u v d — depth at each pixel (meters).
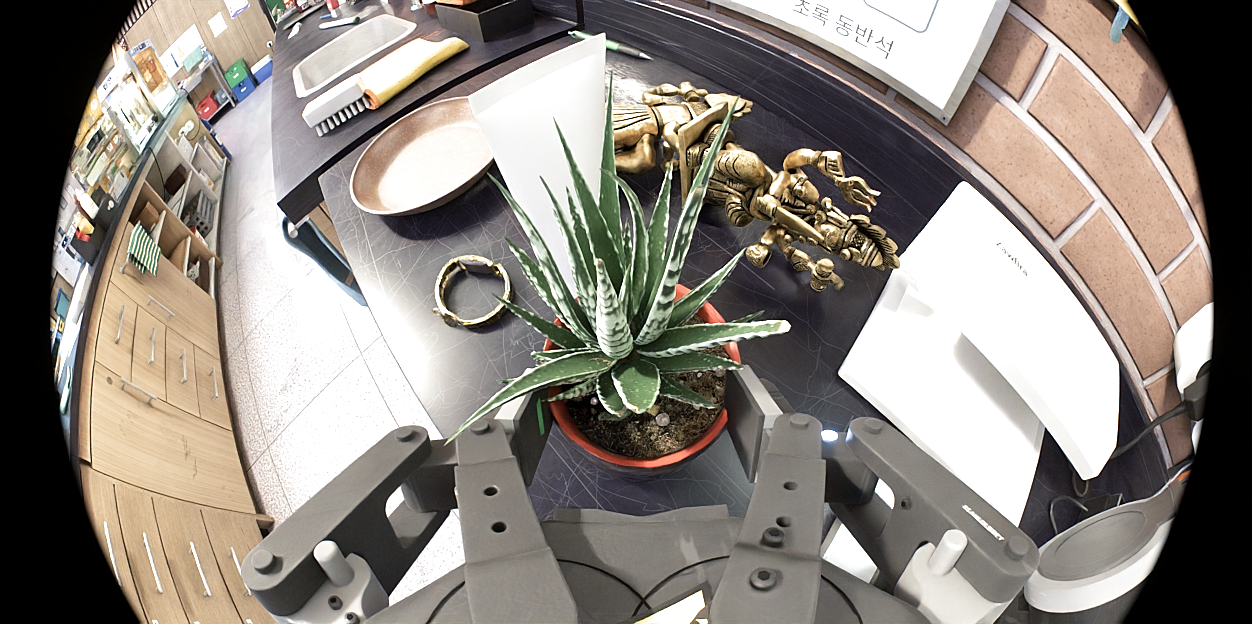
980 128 0.189
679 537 0.054
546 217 0.158
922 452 0.065
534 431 0.106
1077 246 0.156
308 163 0.314
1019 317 0.122
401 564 0.062
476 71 0.383
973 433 0.168
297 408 1.046
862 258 0.182
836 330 0.218
